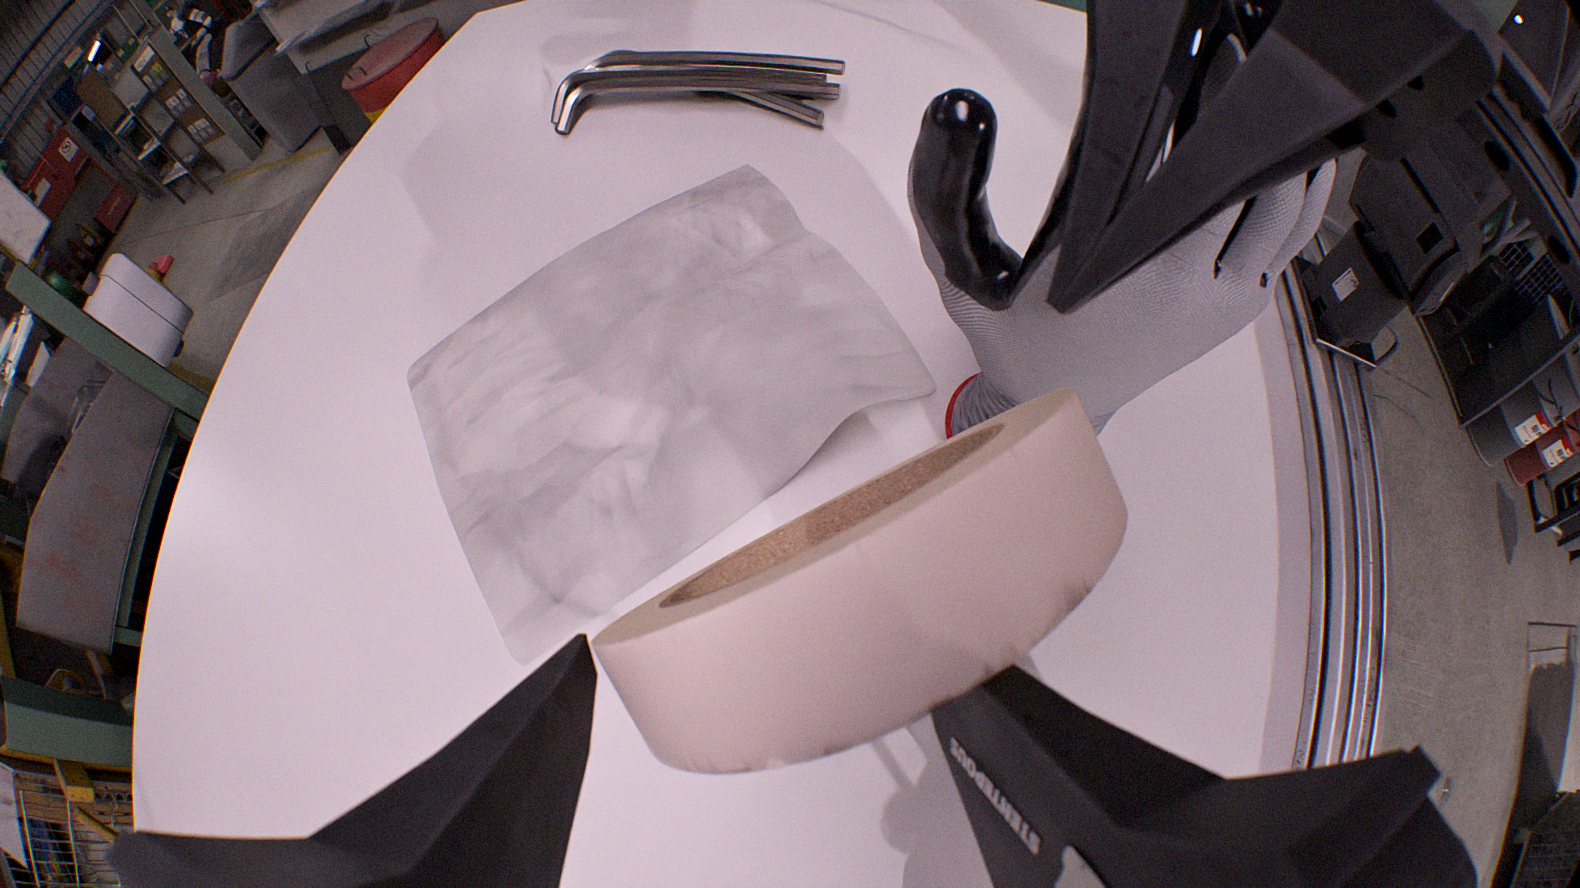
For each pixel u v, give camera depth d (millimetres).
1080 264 72
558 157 386
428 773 55
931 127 117
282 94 1751
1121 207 68
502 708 70
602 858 212
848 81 379
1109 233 66
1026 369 170
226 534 308
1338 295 200
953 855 196
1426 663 614
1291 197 83
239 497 319
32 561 272
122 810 719
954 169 122
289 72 1712
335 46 1415
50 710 229
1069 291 74
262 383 357
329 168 1835
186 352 1604
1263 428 241
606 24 472
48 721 218
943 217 137
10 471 441
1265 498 227
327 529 295
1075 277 73
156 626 289
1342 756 143
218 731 249
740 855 208
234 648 272
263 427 339
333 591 279
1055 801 51
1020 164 328
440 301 348
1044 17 406
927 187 131
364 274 377
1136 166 62
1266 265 101
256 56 1488
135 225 2785
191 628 283
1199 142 51
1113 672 214
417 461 303
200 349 1576
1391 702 623
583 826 219
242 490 320
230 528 310
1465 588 624
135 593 813
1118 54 54
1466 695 506
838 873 200
